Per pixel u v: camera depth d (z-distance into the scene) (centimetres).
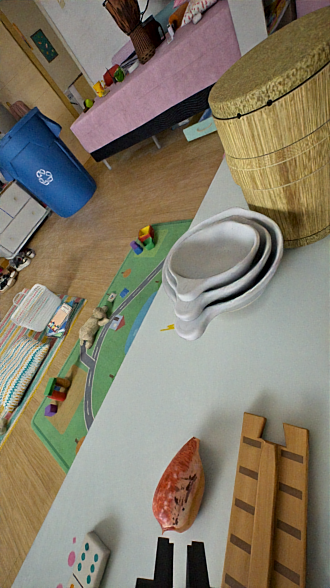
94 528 19.0
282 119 13.8
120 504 18.9
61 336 141.3
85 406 103.7
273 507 13.1
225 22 133.2
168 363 23.5
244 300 16.7
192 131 184.9
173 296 20.3
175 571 15.0
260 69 14.2
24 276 245.9
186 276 20.7
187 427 19.2
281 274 21.9
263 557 12.3
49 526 21.3
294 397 16.4
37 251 267.7
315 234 20.9
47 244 261.1
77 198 254.6
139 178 214.5
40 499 91.6
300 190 17.5
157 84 175.2
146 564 16.0
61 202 253.0
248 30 131.7
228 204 31.6
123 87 187.9
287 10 152.4
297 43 13.3
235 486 14.9
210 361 21.2
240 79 15.1
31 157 218.0
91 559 17.3
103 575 17.0
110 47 253.5
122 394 24.6
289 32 14.7
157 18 205.3
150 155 231.0
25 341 149.6
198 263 22.6
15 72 296.7
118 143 239.2
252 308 21.7
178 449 18.7
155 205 169.3
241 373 19.2
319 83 12.7
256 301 21.8
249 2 122.8
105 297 140.9
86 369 116.2
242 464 15.3
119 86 194.9
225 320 22.6
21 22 452.1
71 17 244.5
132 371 25.5
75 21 246.2
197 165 166.6
